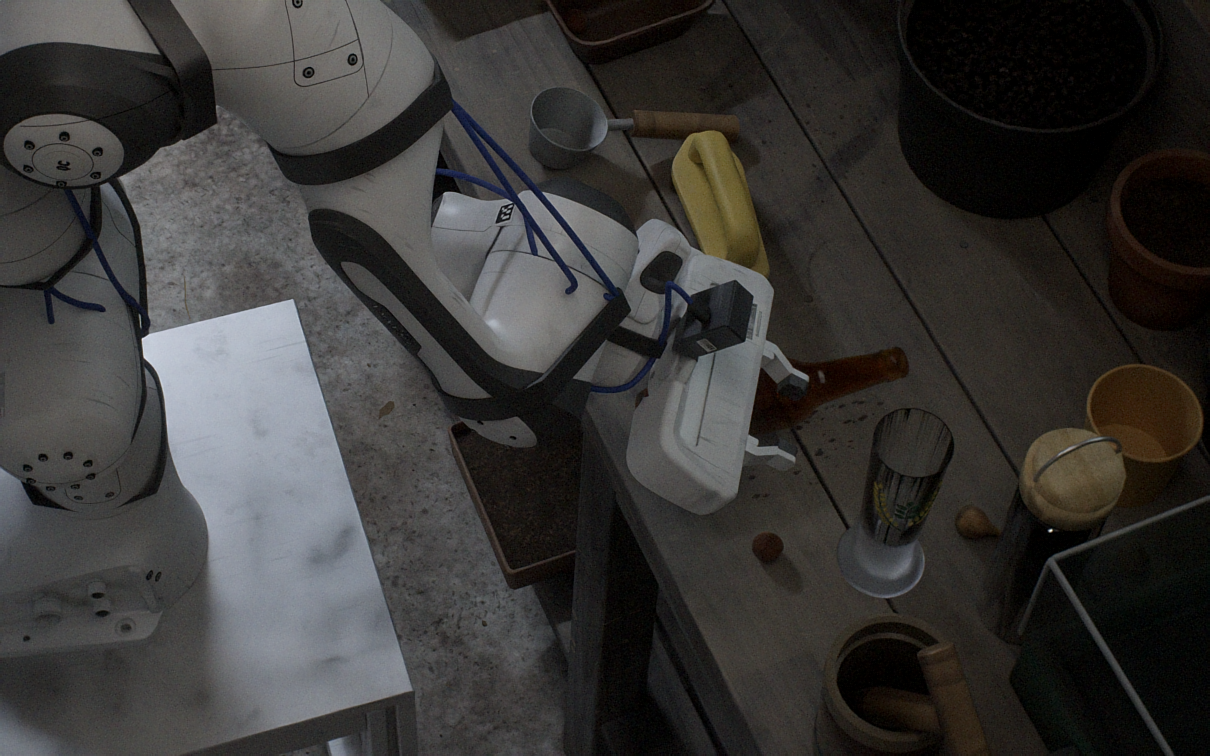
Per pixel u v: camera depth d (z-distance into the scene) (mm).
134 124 1334
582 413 1581
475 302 1586
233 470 1977
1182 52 2025
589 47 2122
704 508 1694
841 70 2175
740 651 1841
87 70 1317
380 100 1411
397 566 2838
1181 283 1916
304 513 1953
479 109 2150
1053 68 2042
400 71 1419
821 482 1934
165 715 1851
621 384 1695
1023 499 1698
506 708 2732
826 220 2078
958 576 1878
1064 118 2022
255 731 1843
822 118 2143
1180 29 2016
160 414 1776
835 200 2090
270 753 1881
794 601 1866
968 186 2046
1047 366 1990
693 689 2534
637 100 2155
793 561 1886
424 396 2974
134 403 1617
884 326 2014
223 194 3156
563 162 2083
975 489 1923
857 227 2073
